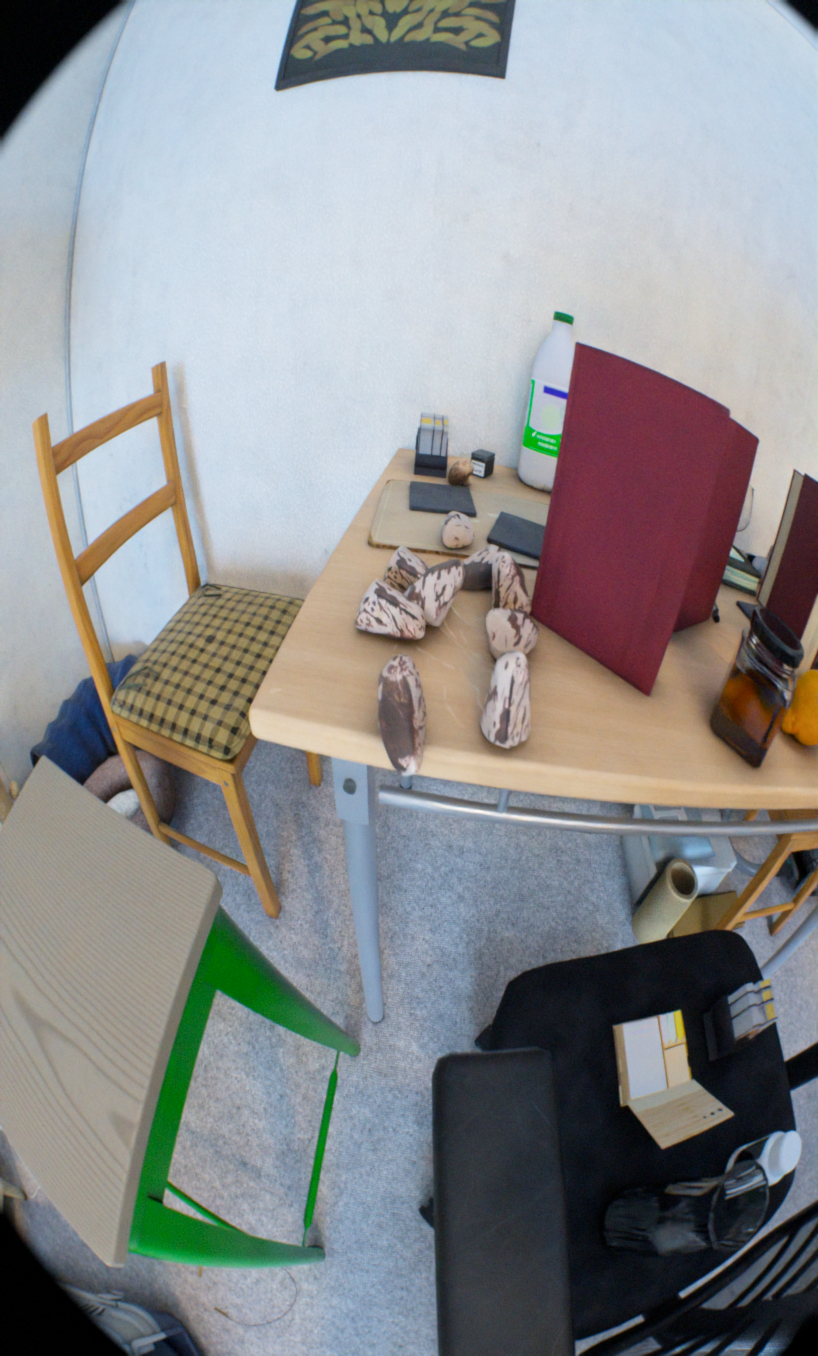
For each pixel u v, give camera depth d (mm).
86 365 665
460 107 461
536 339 718
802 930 628
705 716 358
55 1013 139
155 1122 146
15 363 411
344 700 307
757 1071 325
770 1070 319
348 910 934
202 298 651
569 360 621
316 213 585
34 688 751
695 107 348
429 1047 741
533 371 656
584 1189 266
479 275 661
